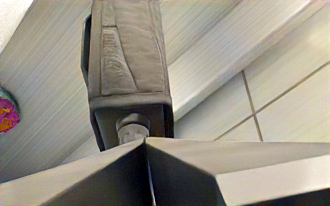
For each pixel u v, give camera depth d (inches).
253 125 12.13
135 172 3.29
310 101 10.90
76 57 14.00
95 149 17.13
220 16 13.74
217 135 13.15
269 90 12.16
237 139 12.41
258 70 12.82
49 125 16.83
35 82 14.60
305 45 11.75
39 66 14.00
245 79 13.12
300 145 2.07
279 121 11.45
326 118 10.34
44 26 12.66
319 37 11.47
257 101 12.37
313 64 11.28
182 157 2.25
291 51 12.07
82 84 15.18
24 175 19.68
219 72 12.82
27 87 14.73
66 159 18.91
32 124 16.55
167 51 14.62
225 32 13.34
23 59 13.60
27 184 2.03
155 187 3.70
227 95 13.49
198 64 13.82
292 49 12.07
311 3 11.05
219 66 12.92
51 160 19.05
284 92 11.70
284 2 11.76
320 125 10.40
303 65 11.54
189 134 14.24
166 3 12.85
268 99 12.06
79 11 12.45
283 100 11.62
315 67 11.19
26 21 12.37
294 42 12.11
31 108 15.73
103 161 2.60
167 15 13.26
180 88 14.09
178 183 2.42
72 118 16.75
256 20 12.39
